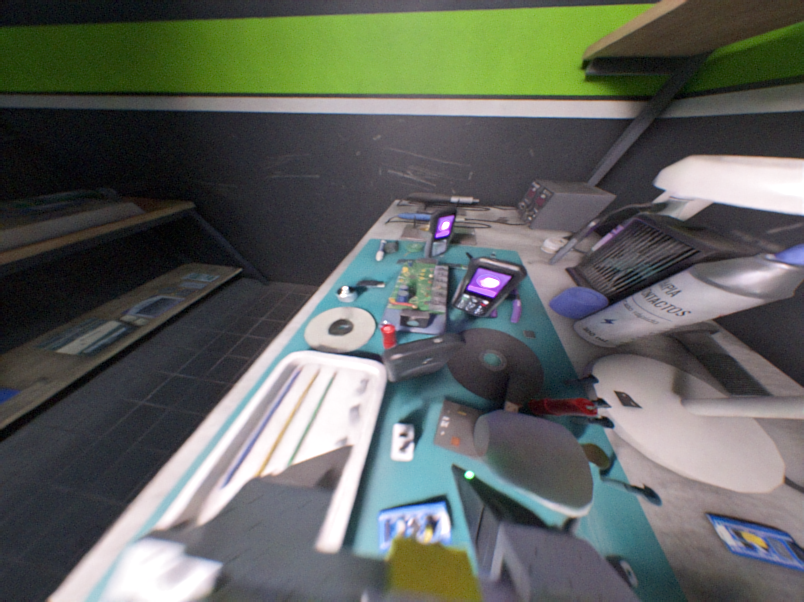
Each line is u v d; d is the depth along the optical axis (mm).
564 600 65
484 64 456
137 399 884
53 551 569
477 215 651
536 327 284
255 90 559
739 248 200
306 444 173
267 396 193
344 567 61
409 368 152
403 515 142
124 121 686
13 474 691
